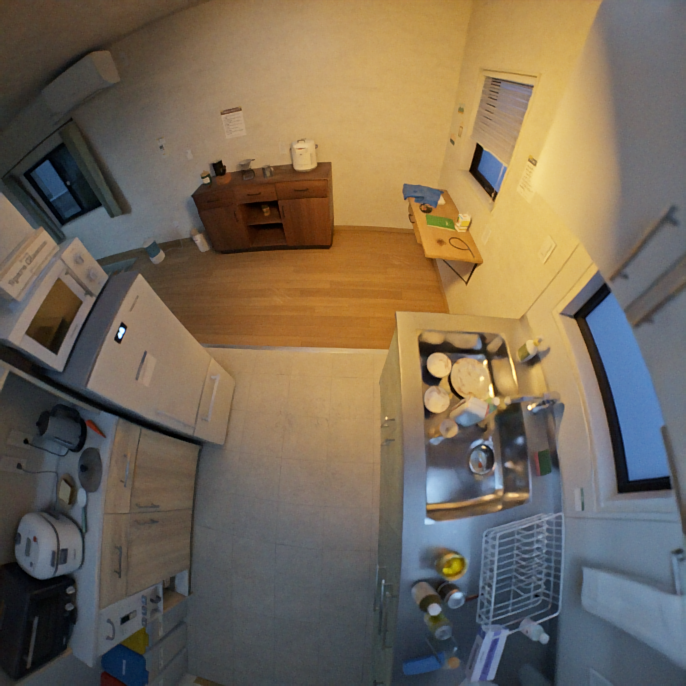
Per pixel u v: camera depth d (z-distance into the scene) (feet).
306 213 6.754
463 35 2.567
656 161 0.410
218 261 8.144
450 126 4.998
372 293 7.211
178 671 1.666
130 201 6.680
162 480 3.352
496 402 2.821
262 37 2.877
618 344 1.735
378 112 4.942
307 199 6.329
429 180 6.745
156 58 2.640
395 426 3.404
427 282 7.447
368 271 7.664
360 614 3.146
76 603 0.990
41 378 1.959
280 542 4.041
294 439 5.212
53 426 1.763
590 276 1.851
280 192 6.096
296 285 7.405
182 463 4.074
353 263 7.850
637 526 0.826
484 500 2.642
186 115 4.449
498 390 3.281
